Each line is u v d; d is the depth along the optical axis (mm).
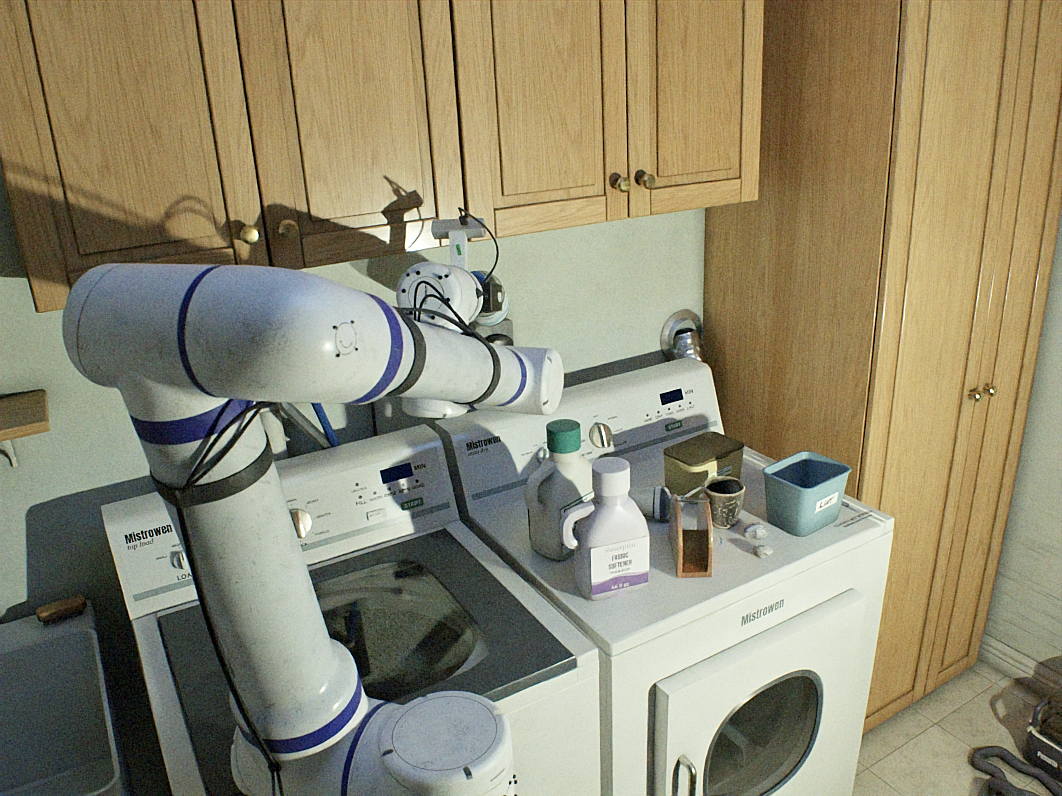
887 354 1890
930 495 2170
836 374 1995
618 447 2040
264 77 1314
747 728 2048
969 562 2396
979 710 2448
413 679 1866
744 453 2082
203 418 772
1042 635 2457
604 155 1677
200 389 732
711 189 1835
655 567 1630
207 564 852
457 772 935
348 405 1917
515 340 2090
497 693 1318
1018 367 2224
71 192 1227
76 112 1198
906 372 1951
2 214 1461
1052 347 2249
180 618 1526
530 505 1609
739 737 1966
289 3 1300
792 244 2023
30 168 1188
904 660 2373
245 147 1332
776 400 2195
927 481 2141
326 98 1374
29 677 1592
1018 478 2427
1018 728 2363
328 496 1719
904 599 2264
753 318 2201
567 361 2188
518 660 1379
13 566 1648
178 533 849
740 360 2282
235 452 805
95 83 1199
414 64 1436
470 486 1862
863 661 1866
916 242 1829
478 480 1871
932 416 2063
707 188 1828
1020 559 2475
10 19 1119
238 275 707
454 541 1745
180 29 1234
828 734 1811
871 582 1779
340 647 1051
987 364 2122
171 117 1266
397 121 1446
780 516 1722
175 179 1296
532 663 1370
